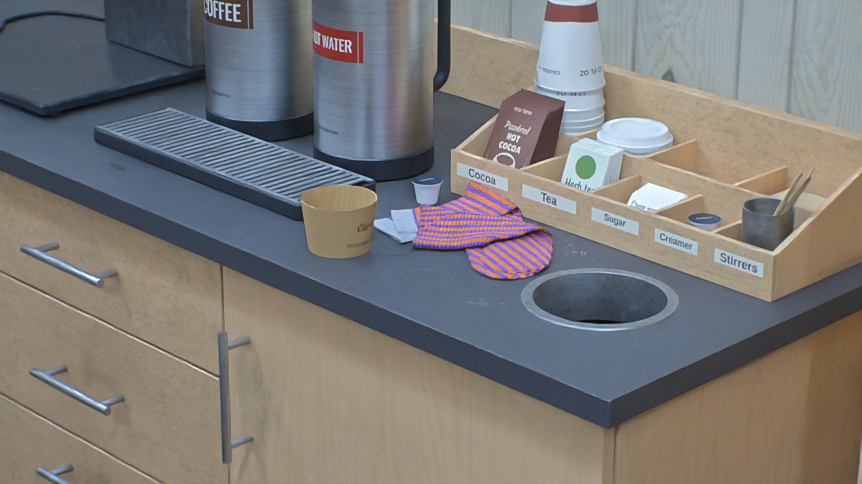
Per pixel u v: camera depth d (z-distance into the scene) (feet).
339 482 7.693
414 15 8.199
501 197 8.052
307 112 8.924
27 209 8.823
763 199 7.421
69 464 9.089
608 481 6.687
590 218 7.756
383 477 7.491
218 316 7.991
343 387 7.528
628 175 7.990
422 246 7.670
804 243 7.277
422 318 7.074
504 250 7.617
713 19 8.413
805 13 8.072
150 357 8.416
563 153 8.215
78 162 8.601
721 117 8.031
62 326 8.858
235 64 8.753
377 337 7.310
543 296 7.396
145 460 8.645
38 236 8.814
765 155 7.920
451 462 7.188
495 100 9.334
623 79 8.352
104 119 9.155
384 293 7.282
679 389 6.727
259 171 8.288
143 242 8.240
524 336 6.935
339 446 7.636
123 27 9.942
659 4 8.602
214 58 8.817
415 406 7.254
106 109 9.294
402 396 7.292
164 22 9.688
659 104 8.246
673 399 6.805
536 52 9.070
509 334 6.950
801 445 7.469
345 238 7.559
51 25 10.644
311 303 7.539
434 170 8.532
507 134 8.219
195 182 8.375
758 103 8.355
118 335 8.551
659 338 6.926
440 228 7.792
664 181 7.862
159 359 8.371
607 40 8.864
